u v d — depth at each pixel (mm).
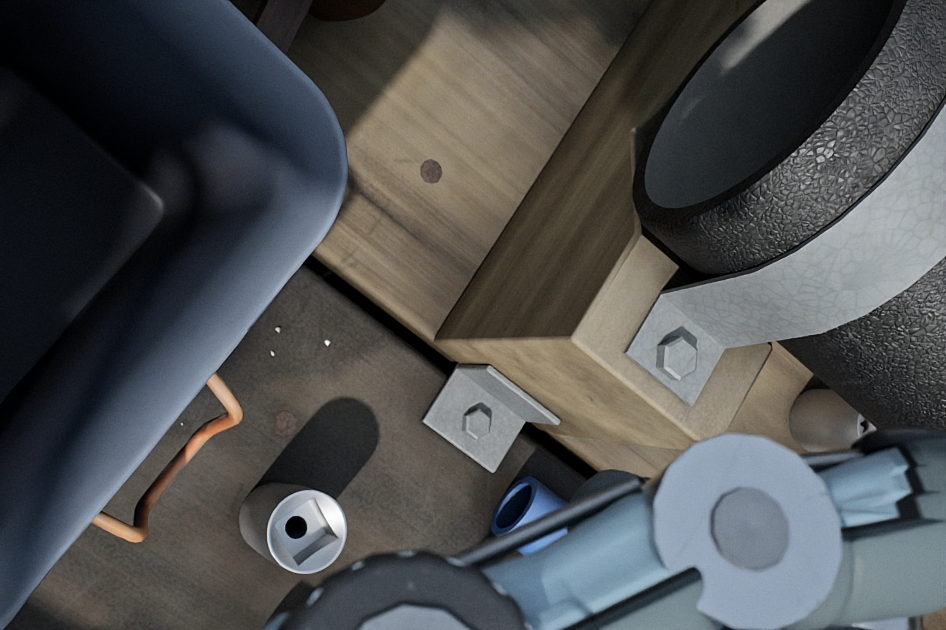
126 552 485
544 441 584
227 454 501
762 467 120
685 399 441
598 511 125
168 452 492
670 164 462
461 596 108
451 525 540
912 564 122
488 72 551
